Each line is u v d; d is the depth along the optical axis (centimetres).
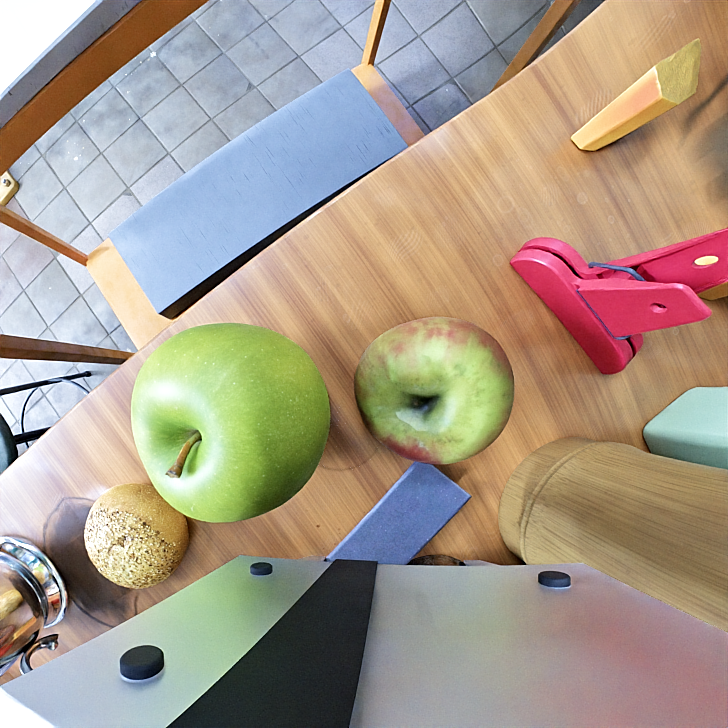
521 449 17.8
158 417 11.4
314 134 73.1
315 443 11.5
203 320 18.8
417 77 86.7
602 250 15.2
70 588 23.4
